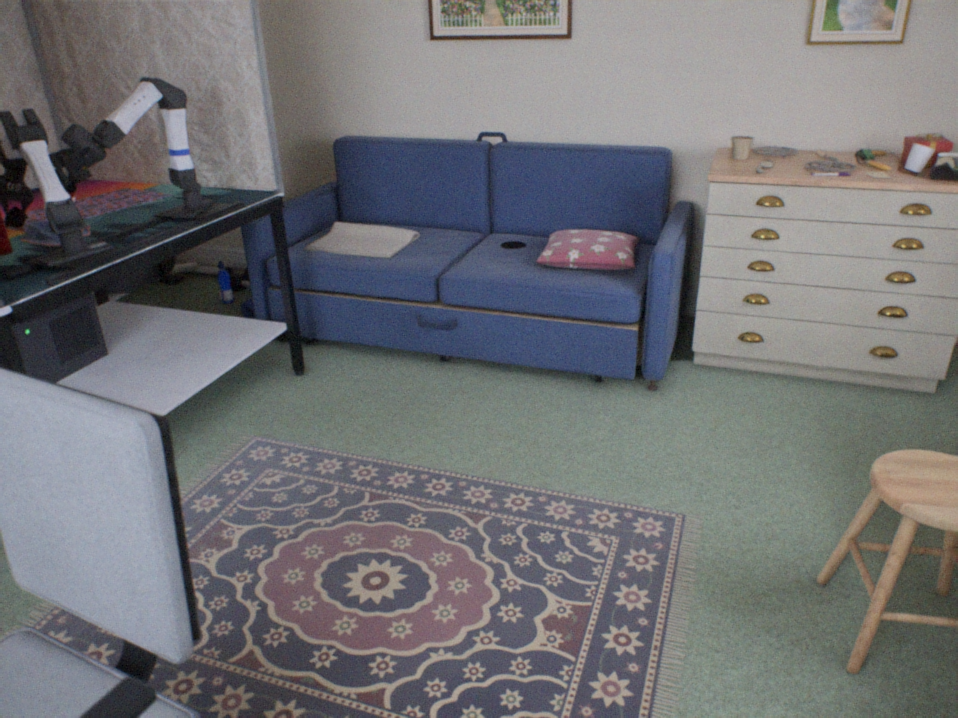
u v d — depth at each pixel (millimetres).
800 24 3127
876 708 1711
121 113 2358
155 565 1107
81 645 1932
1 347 1934
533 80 3583
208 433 2881
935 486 1720
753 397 3025
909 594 2027
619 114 3516
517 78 3604
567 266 3115
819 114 3241
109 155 3212
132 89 3033
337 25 3793
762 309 3059
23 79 3059
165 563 1104
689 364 3307
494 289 3081
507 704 1738
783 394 3041
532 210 3633
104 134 2326
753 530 2283
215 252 4637
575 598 2037
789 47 3175
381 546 2251
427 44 3681
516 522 2337
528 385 3168
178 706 1227
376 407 3030
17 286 2048
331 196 3961
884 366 2991
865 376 3082
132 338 3143
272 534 2315
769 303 3037
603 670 1818
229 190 3034
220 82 2885
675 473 2563
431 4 3570
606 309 2953
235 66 2837
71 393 1099
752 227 2939
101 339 2962
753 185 2873
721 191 2921
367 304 3331
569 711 1717
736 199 2915
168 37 2880
